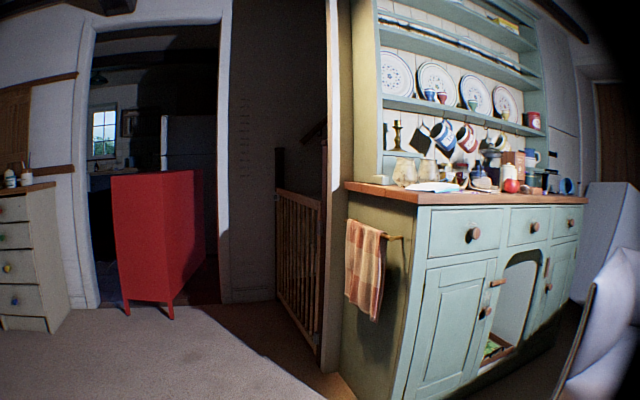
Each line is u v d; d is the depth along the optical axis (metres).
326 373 1.453
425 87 1.275
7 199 1.325
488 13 1.349
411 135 1.330
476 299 1.033
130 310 2.031
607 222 1.366
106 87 4.240
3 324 1.422
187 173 2.294
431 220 0.896
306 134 2.128
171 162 3.065
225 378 1.401
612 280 0.553
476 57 1.170
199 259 2.670
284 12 1.977
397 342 0.982
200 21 1.897
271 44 2.004
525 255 1.260
